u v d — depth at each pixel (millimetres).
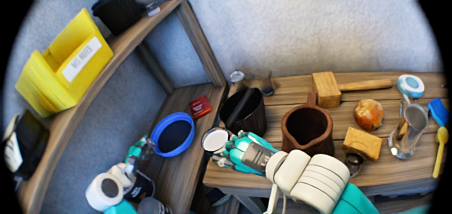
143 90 802
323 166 200
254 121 527
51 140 236
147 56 766
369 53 557
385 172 384
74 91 264
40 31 352
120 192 291
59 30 419
